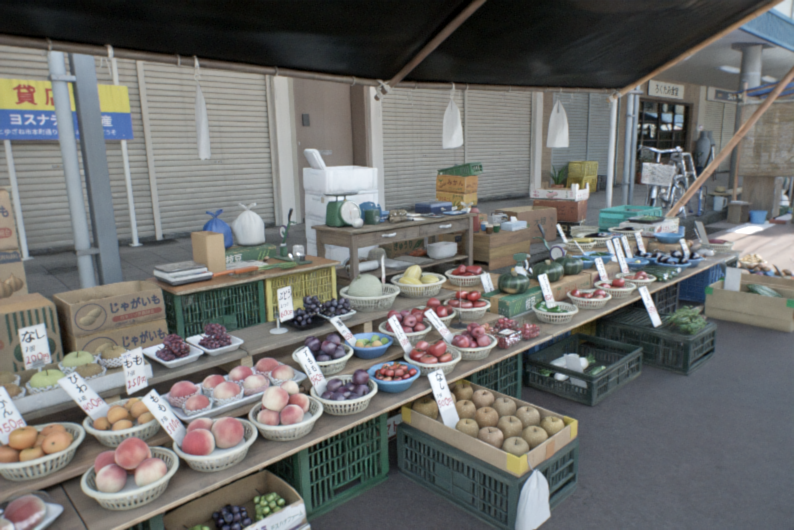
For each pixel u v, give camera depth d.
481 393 2.041
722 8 4.714
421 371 1.967
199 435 1.403
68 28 2.369
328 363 1.853
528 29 3.657
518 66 4.164
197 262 3.196
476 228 4.784
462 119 8.984
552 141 5.479
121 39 2.561
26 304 2.497
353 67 3.502
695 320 2.903
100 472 1.270
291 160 6.774
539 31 3.722
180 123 5.898
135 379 1.654
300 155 7.240
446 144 4.428
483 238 4.663
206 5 2.446
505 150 9.878
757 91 8.380
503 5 3.350
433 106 8.485
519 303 2.634
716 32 5.386
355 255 3.702
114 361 1.781
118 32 2.488
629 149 7.463
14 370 2.422
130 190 5.491
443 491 1.850
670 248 3.984
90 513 1.254
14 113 4.742
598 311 2.712
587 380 2.485
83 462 1.383
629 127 7.399
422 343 2.065
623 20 4.020
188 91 5.918
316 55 3.195
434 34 3.477
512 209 6.171
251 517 1.632
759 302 3.505
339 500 1.846
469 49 3.706
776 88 4.947
